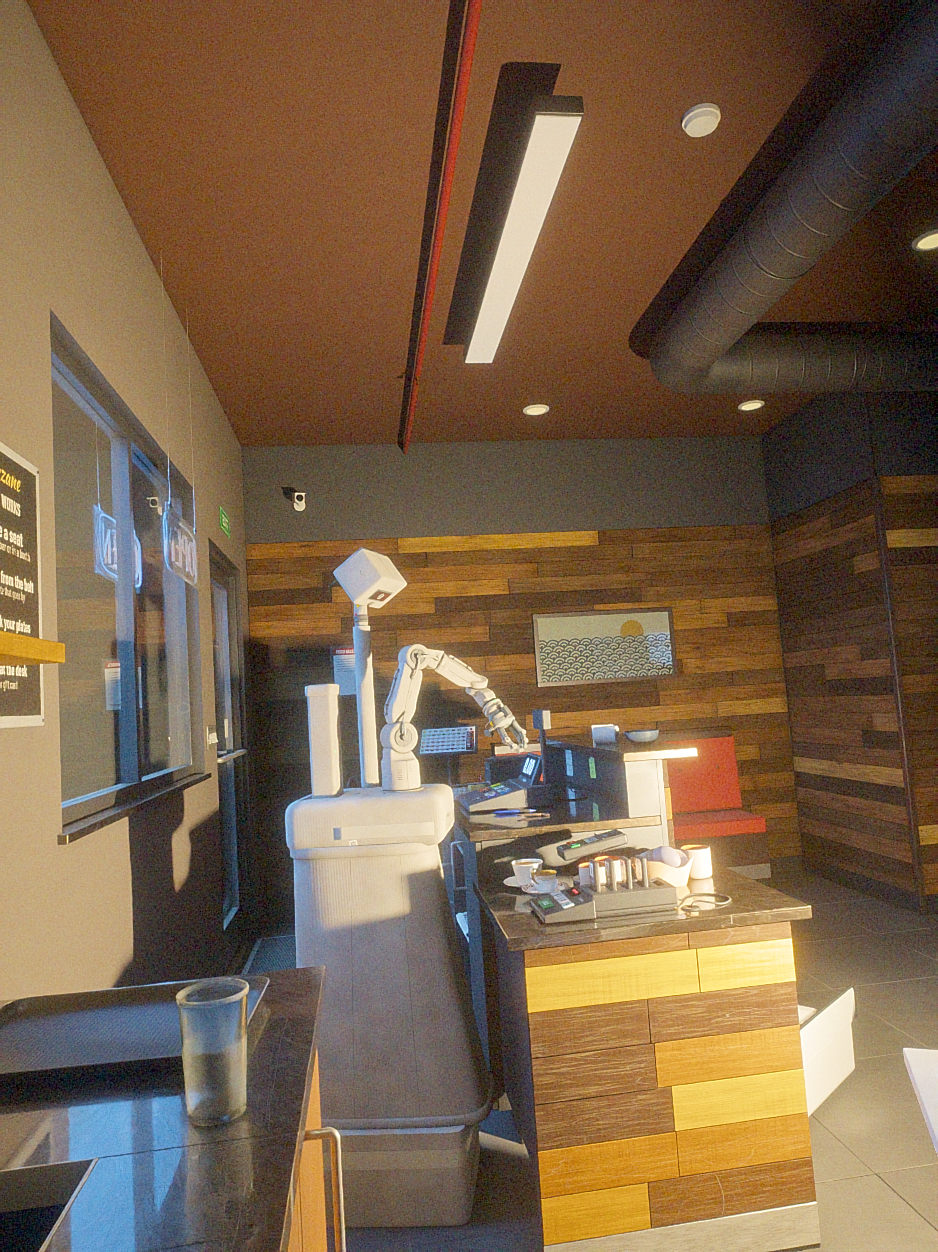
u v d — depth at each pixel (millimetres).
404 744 2286
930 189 2958
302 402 4606
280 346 3880
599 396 4822
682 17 2122
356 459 5398
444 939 2185
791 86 2396
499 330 3475
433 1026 2138
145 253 2996
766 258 2752
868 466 4609
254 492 5290
